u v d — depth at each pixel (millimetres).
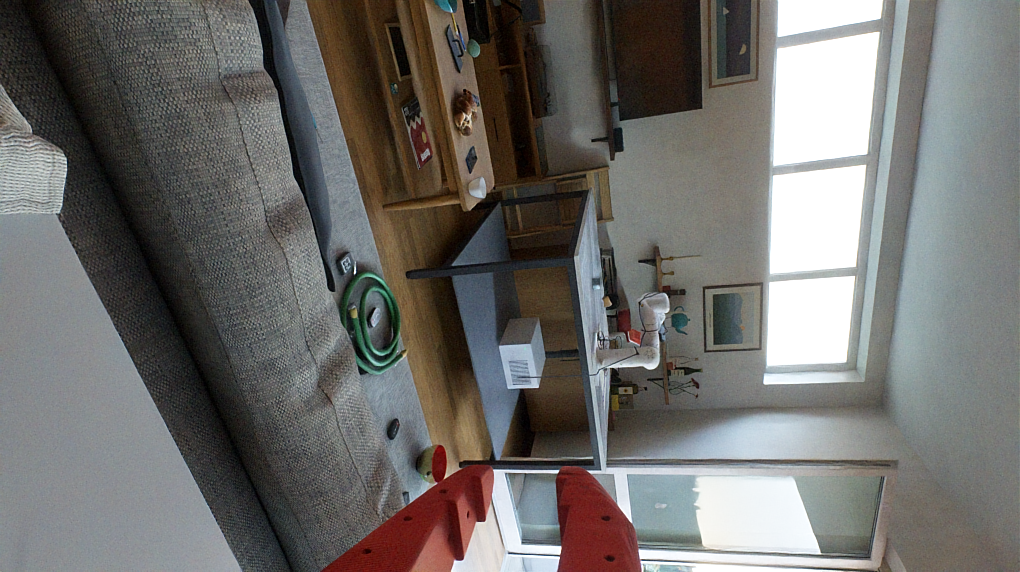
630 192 4065
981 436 3096
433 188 2602
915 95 3443
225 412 553
